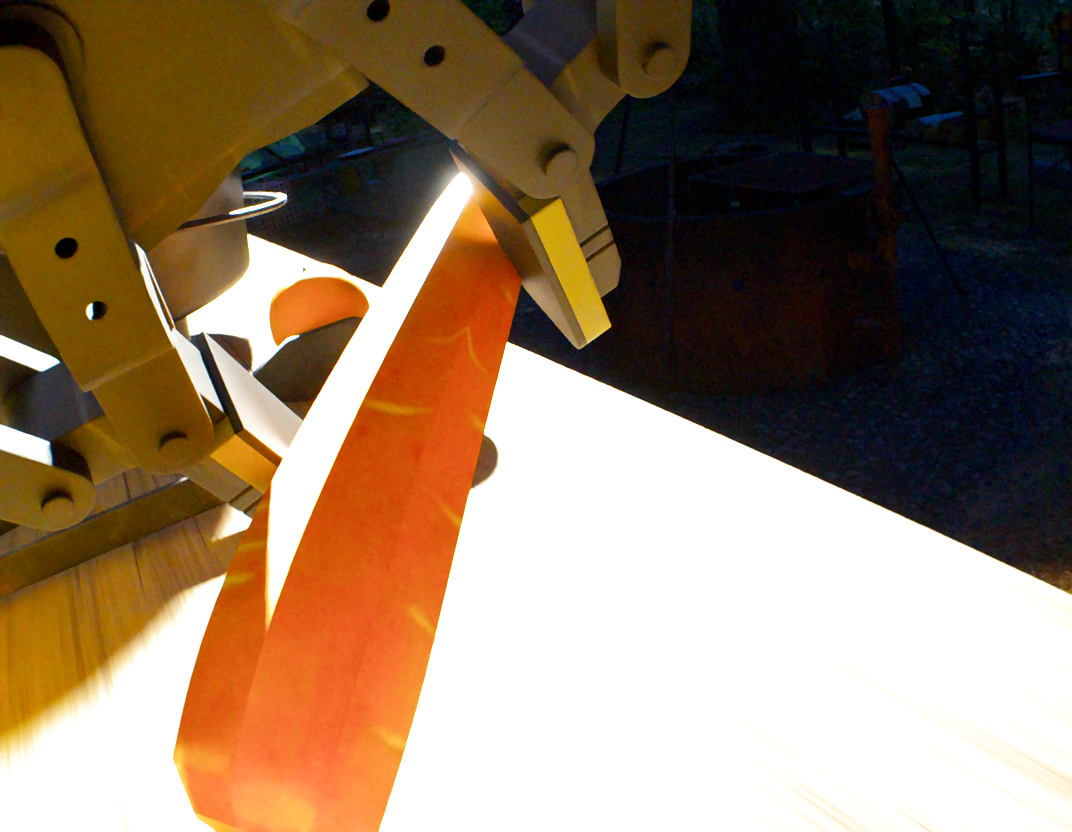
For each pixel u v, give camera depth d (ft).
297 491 0.356
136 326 0.270
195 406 0.335
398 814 0.515
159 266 1.263
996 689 0.498
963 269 8.252
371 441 0.373
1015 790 0.417
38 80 0.181
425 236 0.480
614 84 0.357
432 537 0.372
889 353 6.227
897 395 6.098
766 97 17.871
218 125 0.255
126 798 0.543
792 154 6.998
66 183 0.213
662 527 0.769
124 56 0.217
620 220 6.419
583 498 0.840
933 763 0.460
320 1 0.223
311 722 0.292
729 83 18.424
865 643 0.577
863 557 0.667
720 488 0.808
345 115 15.488
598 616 0.673
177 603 0.786
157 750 0.593
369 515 0.352
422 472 0.379
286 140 27.874
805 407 6.200
